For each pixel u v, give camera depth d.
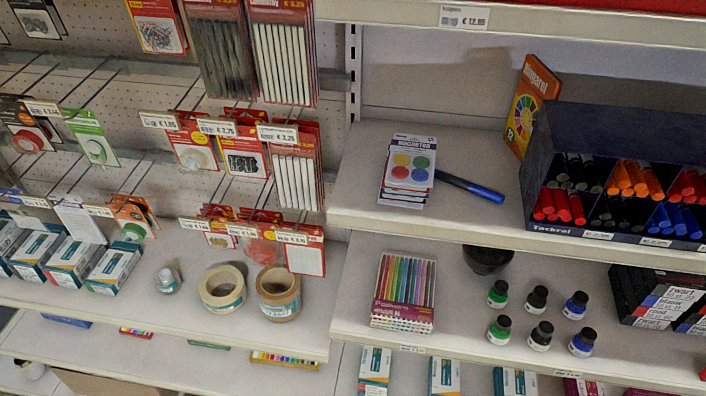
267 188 1.208
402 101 0.954
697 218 0.726
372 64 0.909
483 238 0.765
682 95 0.836
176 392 1.631
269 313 1.091
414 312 0.980
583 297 0.991
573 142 0.668
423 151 0.825
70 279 1.158
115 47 0.989
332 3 0.539
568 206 0.743
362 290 1.087
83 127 0.882
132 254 1.227
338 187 0.836
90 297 1.170
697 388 0.908
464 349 0.977
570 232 0.742
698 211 0.725
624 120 0.707
